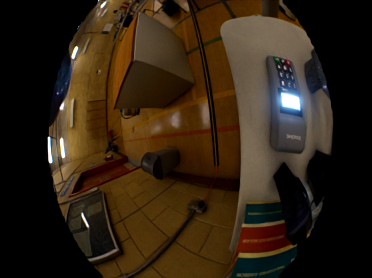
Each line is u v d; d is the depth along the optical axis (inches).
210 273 7.21
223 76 32.68
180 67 32.21
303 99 2.99
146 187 41.50
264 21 3.14
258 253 2.23
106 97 267.07
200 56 36.32
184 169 51.25
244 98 6.84
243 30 5.12
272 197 5.85
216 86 35.11
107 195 29.83
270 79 4.74
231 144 35.21
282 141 3.94
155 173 36.33
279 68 3.62
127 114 63.52
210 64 34.62
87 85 166.41
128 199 30.97
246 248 3.22
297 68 2.63
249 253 2.66
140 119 73.12
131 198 32.25
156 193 36.73
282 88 3.80
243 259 2.47
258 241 3.16
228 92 32.79
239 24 5.09
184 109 45.63
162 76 26.72
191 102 42.81
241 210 8.02
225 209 23.55
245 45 5.58
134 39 15.70
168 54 27.06
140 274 5.15
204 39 33.27
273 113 4.99
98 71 204.01
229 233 15.50
